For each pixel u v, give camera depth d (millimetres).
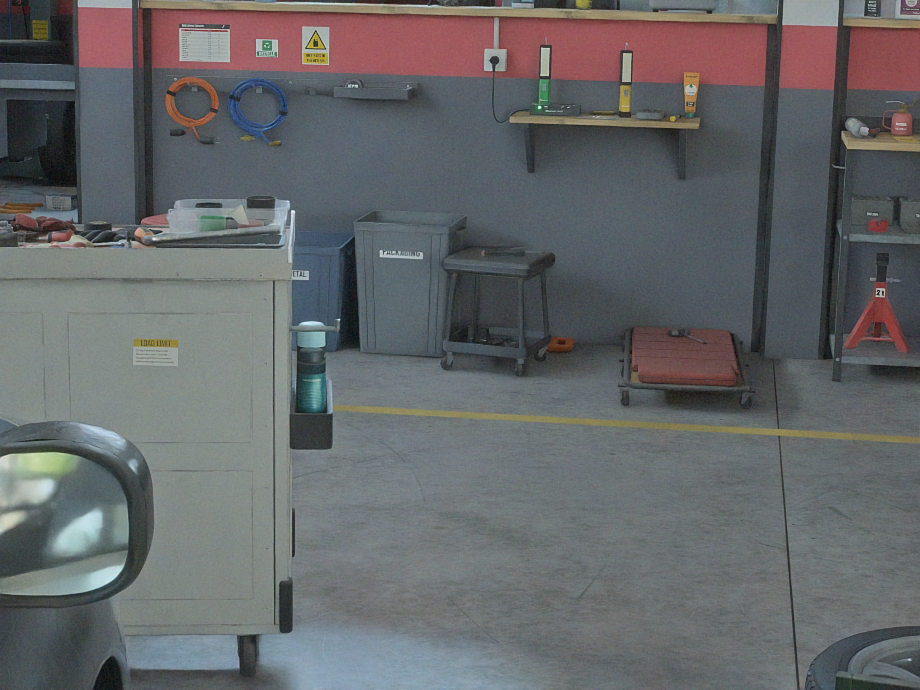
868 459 5771
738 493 5380
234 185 7458
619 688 3937
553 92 7190
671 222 7228
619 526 5050
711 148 7145
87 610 2083
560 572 4667
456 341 6988
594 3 8574
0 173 12039
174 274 3647
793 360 7161
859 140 6671
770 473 5594
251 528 3785
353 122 7332
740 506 5254
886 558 4822
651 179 7205
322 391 3927
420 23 7210
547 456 5734
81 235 3918
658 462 5691
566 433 6011
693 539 4950
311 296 7084
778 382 6787
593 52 7135
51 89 9060
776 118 7003
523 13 7104
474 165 7296
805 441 5971
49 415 3702
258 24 7306
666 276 7276
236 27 7321
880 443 5964
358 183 7381
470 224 7348
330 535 4922
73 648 1982
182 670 3985
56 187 11744
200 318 3683
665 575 4659
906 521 5142
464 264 6755
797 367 7041
